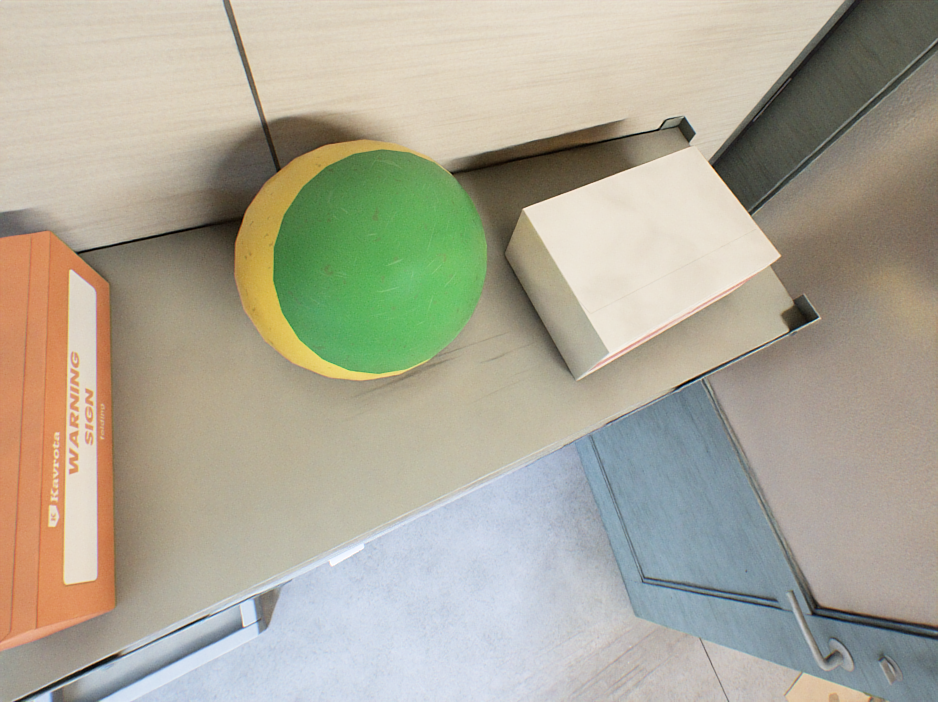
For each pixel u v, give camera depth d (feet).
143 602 1.222
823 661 2.952
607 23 1.700
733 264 1.758
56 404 1.144
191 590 1.253
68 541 1.081
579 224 1.681
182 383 1.466
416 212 1.207
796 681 5.721
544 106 1.952
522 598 5.493
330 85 1.441
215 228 1.712
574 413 1.698
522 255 1.786
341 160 1.233
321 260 1.118
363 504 1.428
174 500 1.331
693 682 5.494
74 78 1.130
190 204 1.613
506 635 5.301
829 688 5.766
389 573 5.320
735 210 1.885
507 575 5.563
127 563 1.249
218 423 1.439
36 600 0.953
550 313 1.747
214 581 1.272
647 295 1.611
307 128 1.544
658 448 4.603
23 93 1.113
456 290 1.274
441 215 1.253
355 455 1.482
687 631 4.654
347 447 1.488
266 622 4.901
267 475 1.407
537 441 1.625
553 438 1.642
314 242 1.124
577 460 6.337
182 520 1.315
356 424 1.523
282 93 1.397
